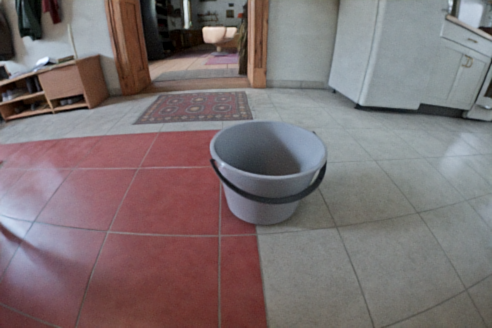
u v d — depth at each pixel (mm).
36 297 307
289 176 390
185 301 373
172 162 818
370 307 329
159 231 539
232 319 340
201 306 364
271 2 1251
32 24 1010
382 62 1017
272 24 1371
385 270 404
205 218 583
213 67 2671
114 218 570
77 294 347
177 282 412
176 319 334
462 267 346
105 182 709
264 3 1236
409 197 614
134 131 1062
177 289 397
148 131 1056
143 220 569
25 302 284
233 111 1245
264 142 643
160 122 1136
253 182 418
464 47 878
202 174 755
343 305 346
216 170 439
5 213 522
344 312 331
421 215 539
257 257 474
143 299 367
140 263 448
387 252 448
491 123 1357
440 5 706
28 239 453
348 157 835
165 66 2994
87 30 1266
